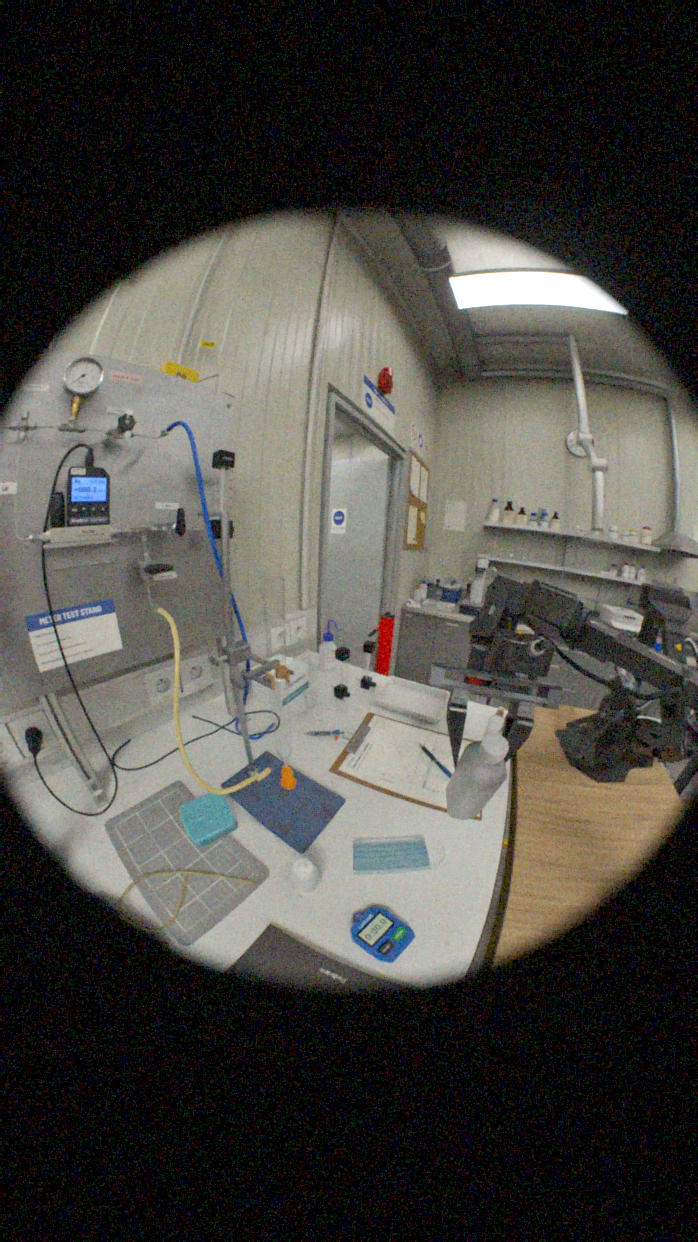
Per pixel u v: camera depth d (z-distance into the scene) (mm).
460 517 2322
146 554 340
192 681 563
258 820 334
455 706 246
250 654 359
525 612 243
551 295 656
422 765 486
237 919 172
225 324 437
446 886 237
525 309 973
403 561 1914
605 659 167
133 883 163
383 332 1094
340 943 160
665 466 1165
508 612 272
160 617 408
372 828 347
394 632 2011
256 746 517
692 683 94
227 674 568
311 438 812
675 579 1200
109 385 228
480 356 1692
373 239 657
